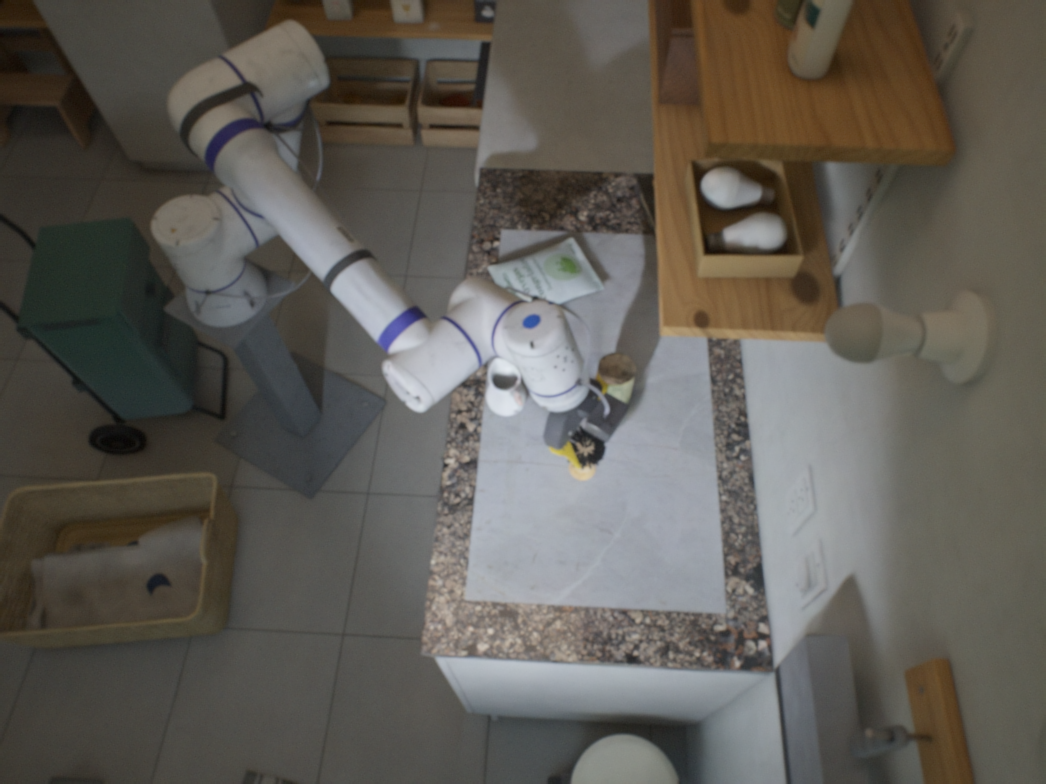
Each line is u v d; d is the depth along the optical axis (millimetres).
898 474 870
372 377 2661
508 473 1490
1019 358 651
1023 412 642
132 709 2121
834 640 892
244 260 1869
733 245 1063
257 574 2311
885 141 752
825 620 1078
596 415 1219
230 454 2514
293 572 2314
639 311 1685
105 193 3110
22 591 2181
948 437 763
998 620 664
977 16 742
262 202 1187
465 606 1362
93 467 2493
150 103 2803
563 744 2071
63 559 2203
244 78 1211
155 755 2062
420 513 2407
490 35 2753
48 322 1959
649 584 1379
